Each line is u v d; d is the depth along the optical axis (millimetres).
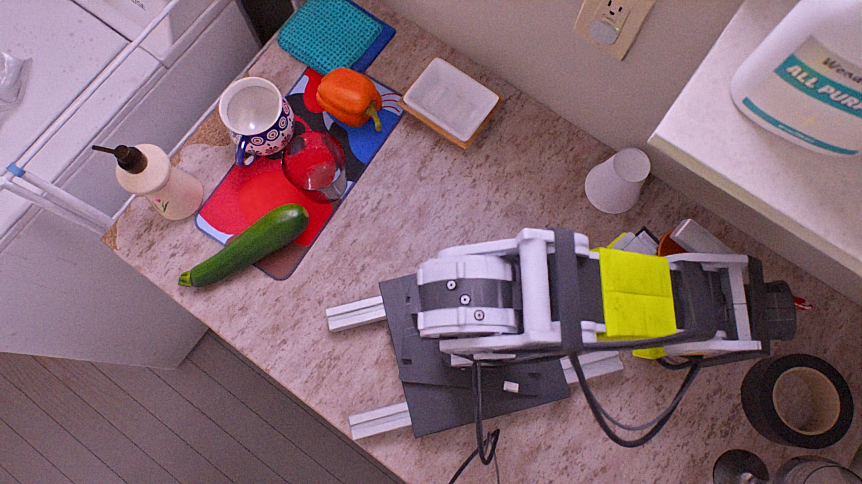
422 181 893
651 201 880
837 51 347
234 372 1696
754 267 525
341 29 942
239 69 1095
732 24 461
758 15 462
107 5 938
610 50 711
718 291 507
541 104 922
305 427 1655
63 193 851
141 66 910
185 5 888
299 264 865
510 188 888
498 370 778
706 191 841
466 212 880
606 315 445
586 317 436
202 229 876
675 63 670
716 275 510
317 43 933
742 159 433
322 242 872
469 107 895
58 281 1017
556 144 905
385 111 919
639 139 838
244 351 835
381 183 894
